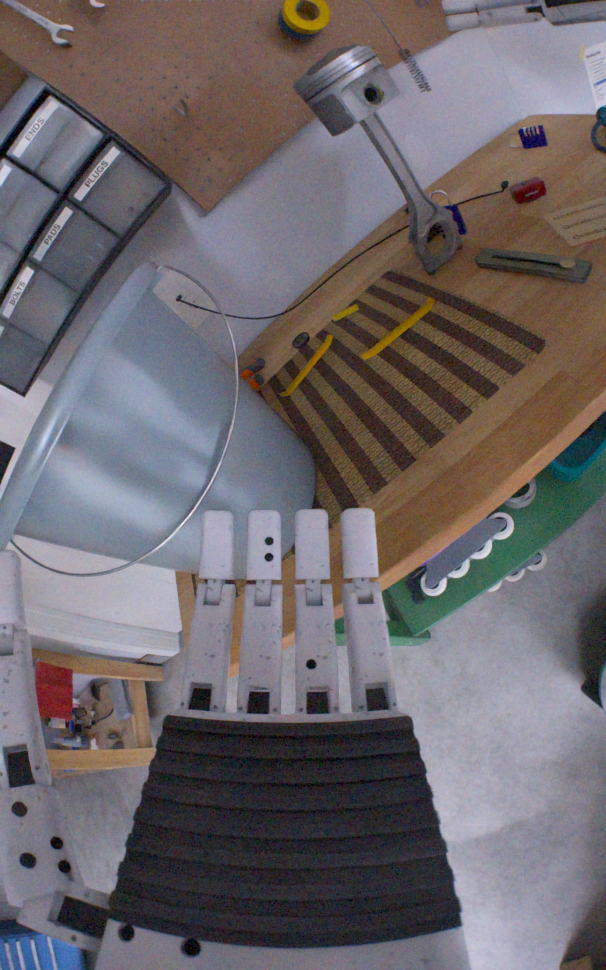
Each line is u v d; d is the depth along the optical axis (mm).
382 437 335
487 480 247
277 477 301
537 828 465
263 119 352
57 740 1475
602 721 505
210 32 226
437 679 867
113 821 1453
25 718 71
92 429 177
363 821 52
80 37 178
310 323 529
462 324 316
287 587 344
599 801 401
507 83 316
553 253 260
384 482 312
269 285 591
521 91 325
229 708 1325
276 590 126
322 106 209
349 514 133
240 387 282
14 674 79
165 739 73
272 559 128
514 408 250
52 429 147
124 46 211
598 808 392
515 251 289
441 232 383
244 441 267
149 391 198
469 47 264
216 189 423
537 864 402
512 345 266
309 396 443
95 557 1130
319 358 460
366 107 203
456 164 463
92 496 196
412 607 826
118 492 205
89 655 1508
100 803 1606
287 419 454
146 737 1387
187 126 336
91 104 265
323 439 392
